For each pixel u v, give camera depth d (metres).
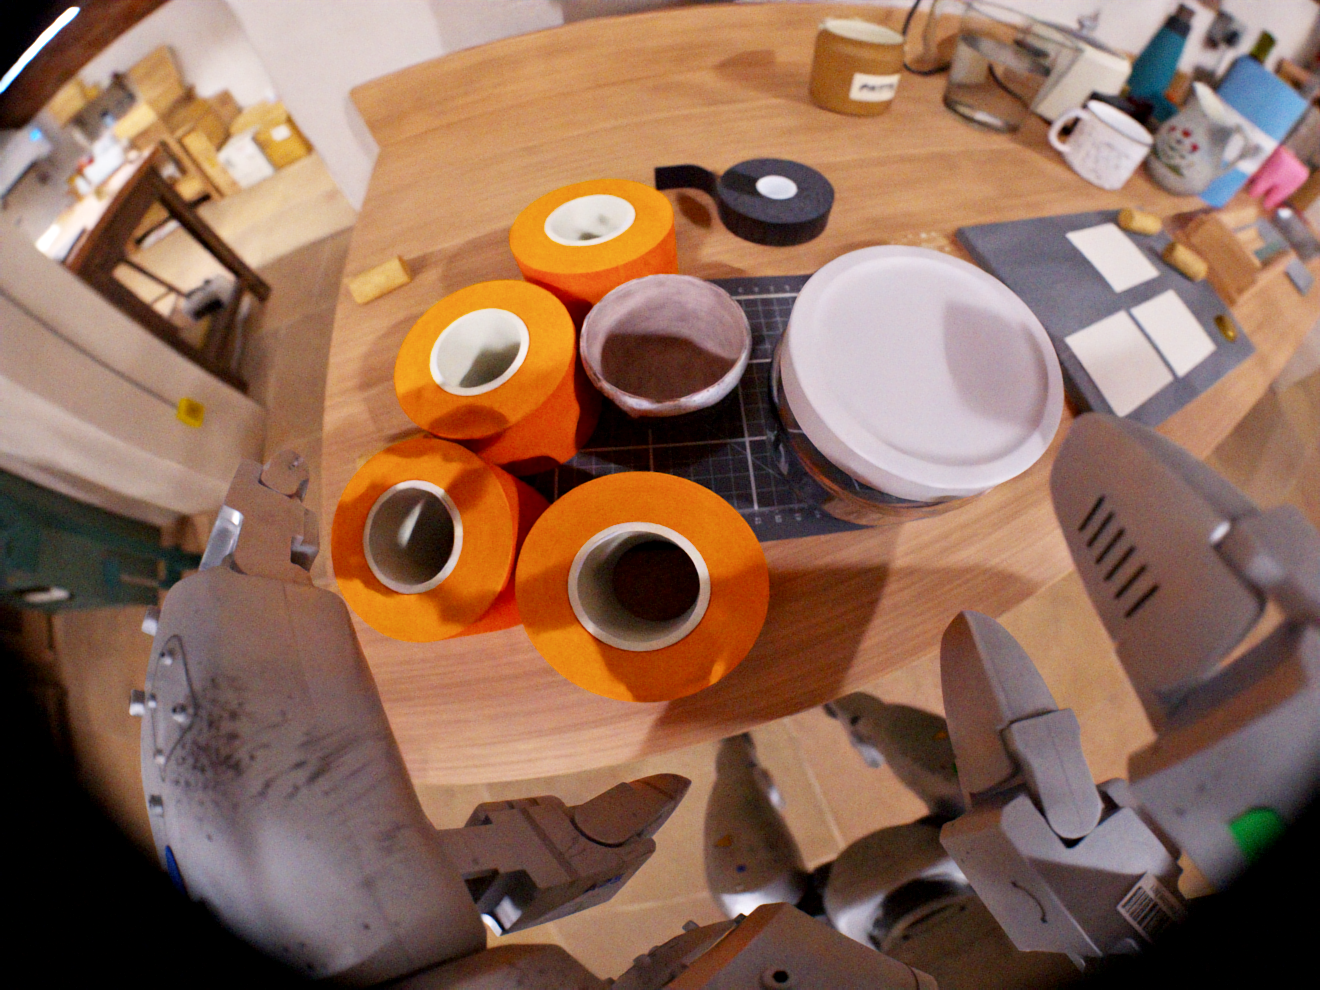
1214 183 0.375
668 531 0.155
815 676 0.181
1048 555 0.204
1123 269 0.300
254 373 1.295
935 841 0.215
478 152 0.393
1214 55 0.565
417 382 0.186
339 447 0.238
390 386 0.263
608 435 0.242
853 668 0.182
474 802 0.689
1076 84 0.382
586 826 0.066
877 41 0.392
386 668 0.175
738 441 0.241
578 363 0.203
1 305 0.265
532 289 0.212
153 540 0.899
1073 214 0.335
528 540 0.153
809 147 0.384
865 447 0.128
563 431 0.211
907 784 0.332
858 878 0.203
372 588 0.141
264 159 1.934
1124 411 0.233
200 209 1.980
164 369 0.780
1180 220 0.371
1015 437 0.130
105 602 0.683
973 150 0.398
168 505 0.886
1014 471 0.122
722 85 0.452
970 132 0.418
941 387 0.140
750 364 0.264
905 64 0.484
